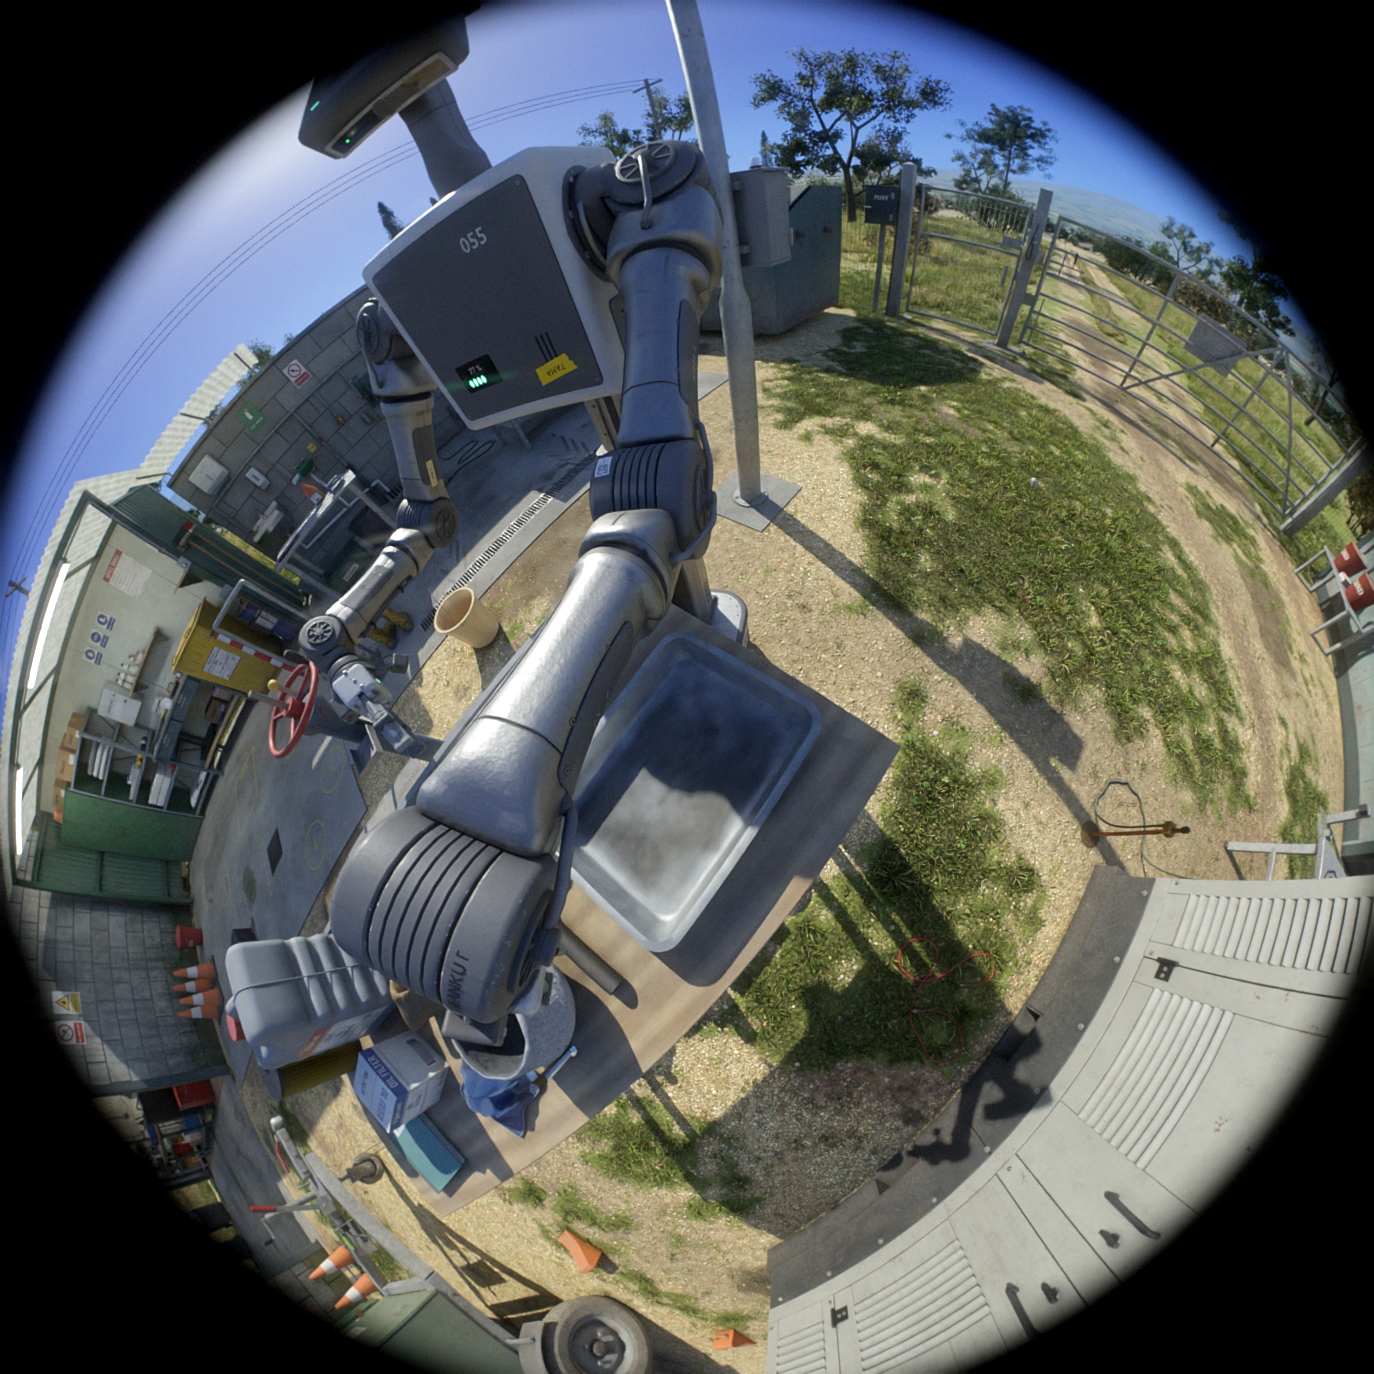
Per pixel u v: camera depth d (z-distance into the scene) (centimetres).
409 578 49.4
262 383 136.5
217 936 152.5
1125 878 65.6
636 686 43.0
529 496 220.7
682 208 14.8
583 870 36.9
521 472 238.5
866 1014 85.5
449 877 9.3
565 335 26.9
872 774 37.8
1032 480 140.5
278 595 209.4
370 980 33.3
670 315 19.5
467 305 23.0
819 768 39.4
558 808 13.5
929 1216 34.0
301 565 261.0
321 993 25.5
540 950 10.6
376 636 181.9
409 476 44.0
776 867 36.5
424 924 8.1
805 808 38.1
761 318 232.5
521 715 13.1
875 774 37.7
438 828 10.9
